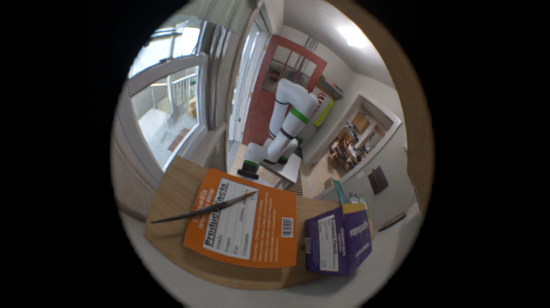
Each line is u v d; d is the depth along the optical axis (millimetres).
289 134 568
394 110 484
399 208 299
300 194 1934
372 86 806
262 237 137
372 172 792
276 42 830
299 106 490
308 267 126
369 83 857
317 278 114
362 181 922
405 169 336
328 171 2813
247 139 2044
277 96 593
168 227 85
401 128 406
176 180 146
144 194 87
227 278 82
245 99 1492
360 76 1034
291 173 934
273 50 917
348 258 70
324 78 1345
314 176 2425
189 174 170
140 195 70
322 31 620
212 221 121
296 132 562
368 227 116
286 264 114
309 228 181
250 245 121
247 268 109
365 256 70
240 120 1775
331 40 719
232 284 77
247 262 101
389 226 220
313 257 131
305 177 2283
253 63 1091
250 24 262
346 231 100
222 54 284
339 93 1555
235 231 128
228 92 555
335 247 102
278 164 941
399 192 360
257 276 103
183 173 163
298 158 1107
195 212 110
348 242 88
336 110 1742
